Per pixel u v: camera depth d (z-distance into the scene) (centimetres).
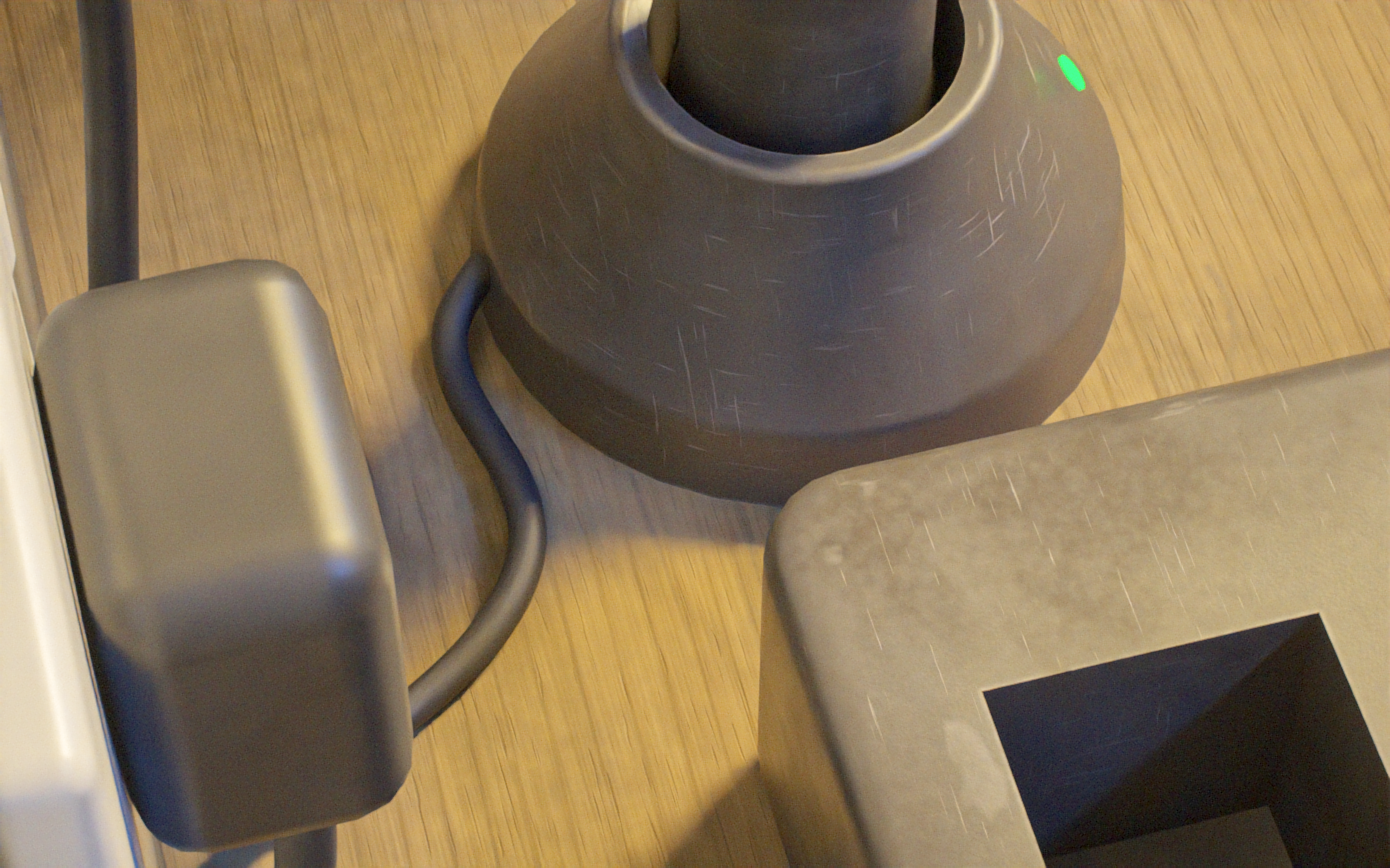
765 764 54.8
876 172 56.4
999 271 58.2
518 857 55.8
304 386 29.5
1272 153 63.3
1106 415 52.0
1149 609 50.2
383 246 62.1
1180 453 51.6
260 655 28.8
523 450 59.8
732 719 57.1
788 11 54.7
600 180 58.2
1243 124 63.7
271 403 29.4
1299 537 50.8
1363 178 63.0
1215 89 64.1
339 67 64.2
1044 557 50.6
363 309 61.4
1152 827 54.2
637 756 56.7
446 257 62.0
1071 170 59.6
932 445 58.8
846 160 56.5
